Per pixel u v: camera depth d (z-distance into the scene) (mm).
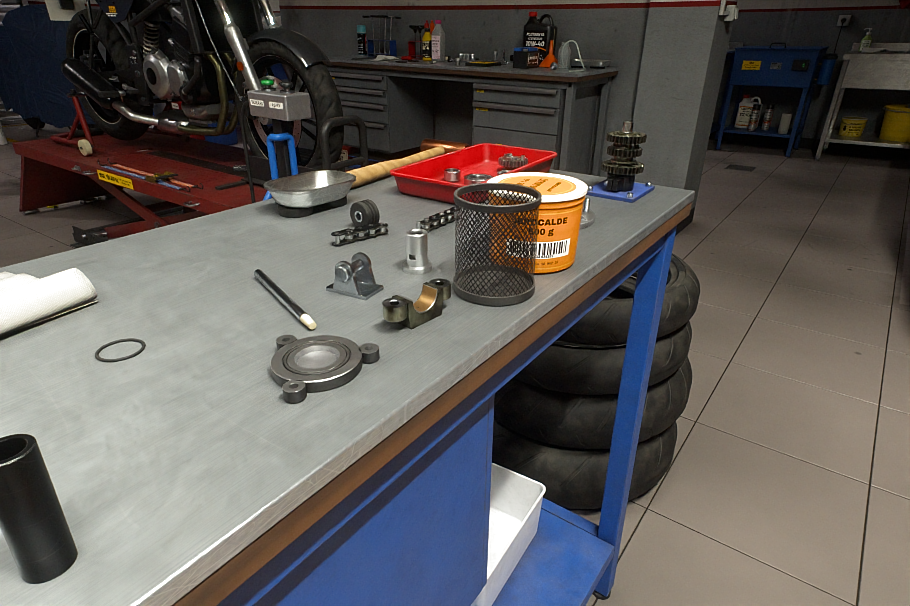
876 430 1821
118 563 287
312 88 2140
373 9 4235
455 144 1104
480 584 691
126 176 2592
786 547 1412
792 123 5783
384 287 581
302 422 385
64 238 3310
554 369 1311
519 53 3244
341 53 4558
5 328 479
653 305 959
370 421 387
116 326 504
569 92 3045
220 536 301
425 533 543
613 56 3361
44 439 370
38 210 3730
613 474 1133
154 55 2467
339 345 457
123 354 462
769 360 2181
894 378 2082
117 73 2709
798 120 5282
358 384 426
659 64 3163
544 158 973
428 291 522
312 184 853
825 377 2081
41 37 5133
